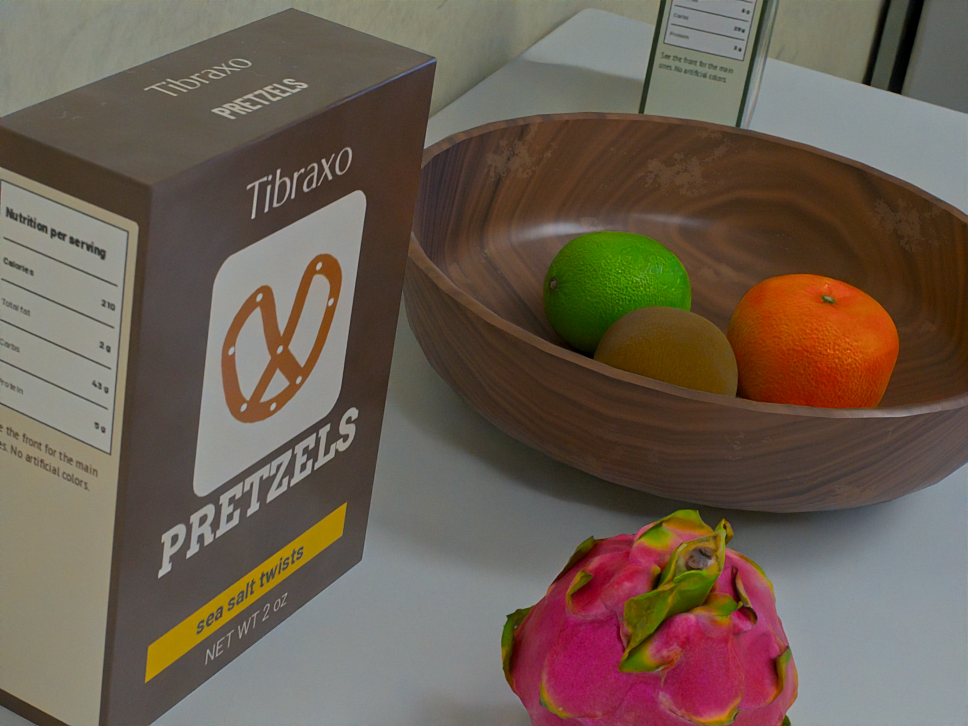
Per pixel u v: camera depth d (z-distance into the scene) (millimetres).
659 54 934
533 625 553
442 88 1031
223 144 515
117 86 537
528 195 838
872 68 2276
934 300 818
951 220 816
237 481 577
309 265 569
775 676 537
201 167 503
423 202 777
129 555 540
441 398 771
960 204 1016
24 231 513
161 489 542
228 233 525
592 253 776
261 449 583
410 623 645
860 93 1134
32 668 568
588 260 775
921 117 1116
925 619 691
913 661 668
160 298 508
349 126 560
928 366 799
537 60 1101
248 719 593
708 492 678
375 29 927
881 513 747
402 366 788
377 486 712
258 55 571
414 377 782
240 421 566
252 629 618
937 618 692
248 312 549
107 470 527
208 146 513
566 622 530
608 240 781
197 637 589
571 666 527
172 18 747
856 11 2069
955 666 669
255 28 589
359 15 905
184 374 531
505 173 828
